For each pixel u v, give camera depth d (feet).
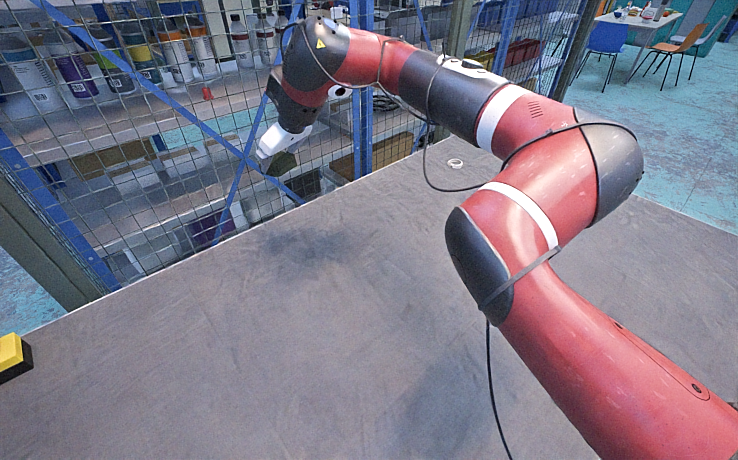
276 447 1.895
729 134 11.915
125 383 2.147
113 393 2.099
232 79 3.880
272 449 1.887
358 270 2.918
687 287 2.847
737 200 8.800
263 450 1.882
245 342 2.380
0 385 2.122
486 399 2.117
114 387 2.126
